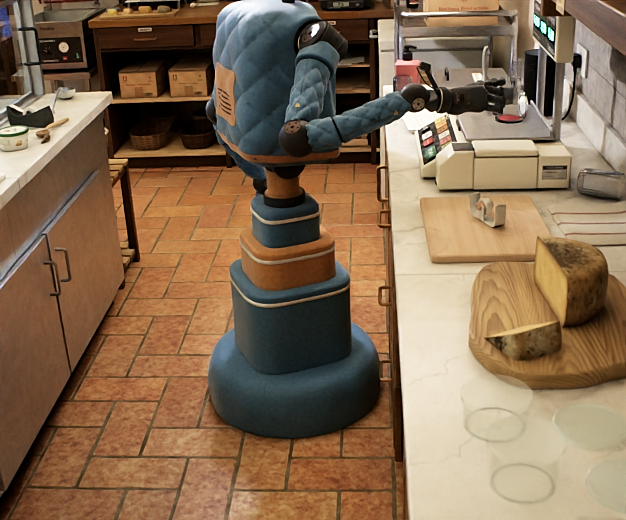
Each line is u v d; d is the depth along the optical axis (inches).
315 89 87.61
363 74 212.66
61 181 115.78
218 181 199.09
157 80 202.33
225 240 167.91
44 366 106.37
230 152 115.92
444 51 167.27
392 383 99.15
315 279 108.27
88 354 130.57
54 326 110.06
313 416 108.41
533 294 62.78
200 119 220.42
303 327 108.36
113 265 135.88
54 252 110.49
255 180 118.44
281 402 107.62
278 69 93.85
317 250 106.88
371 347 116.35
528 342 54.31
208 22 192.69
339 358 112.35
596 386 53.77
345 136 83.92
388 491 99.78
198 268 156.81
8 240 98.41
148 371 125.49
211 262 159.01
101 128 133.35
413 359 57.63
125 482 102.78
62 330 113.63
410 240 75.39
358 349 114.80
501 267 67.07
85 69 203.44
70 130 113.67
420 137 97.16
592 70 99.41
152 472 104.36
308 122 86.38
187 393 119.90
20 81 201.52
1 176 95.37
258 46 92.71
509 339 54.75
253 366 111.37
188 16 192.99
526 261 70.66
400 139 102.23
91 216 125.45
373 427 111.25
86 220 123.21
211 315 140.36
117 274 140.96
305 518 96.06
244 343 112.81
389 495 99.03
